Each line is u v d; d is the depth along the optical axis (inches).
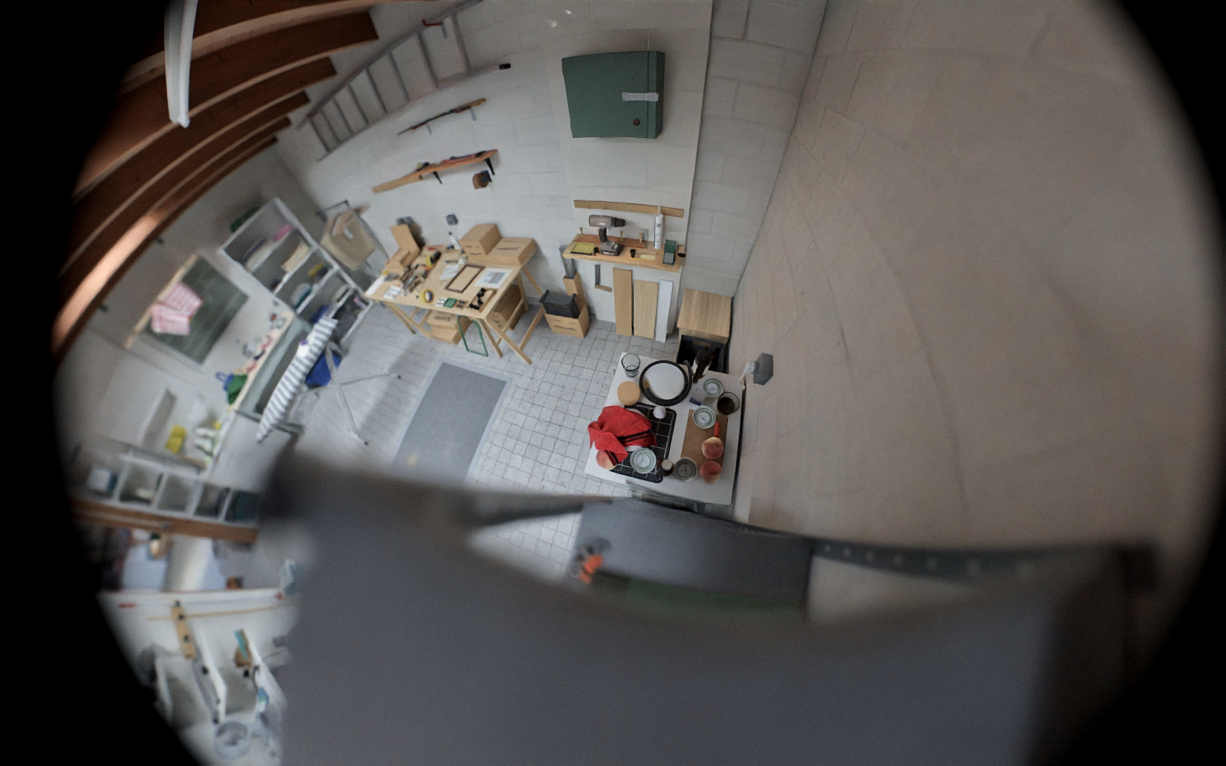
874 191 13.43
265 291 43.28
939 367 8.25
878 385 12.62
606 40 23.52
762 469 27.86
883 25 7.13
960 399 6.78
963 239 6.68
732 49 23.01
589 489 63.79
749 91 28.04
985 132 4.04
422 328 84.62
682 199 47.32
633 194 48.65
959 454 6.30
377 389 76.59
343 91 24.05
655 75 24.44
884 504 9.69
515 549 2.49
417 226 67.99
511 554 2.29
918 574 5.90
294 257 52.24
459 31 19.94
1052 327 2.97
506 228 65.31
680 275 65.76
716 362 67.30
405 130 35.84
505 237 68.49
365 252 72.86
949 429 7.08
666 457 36.55
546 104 35.11
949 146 6.26
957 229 6.95
